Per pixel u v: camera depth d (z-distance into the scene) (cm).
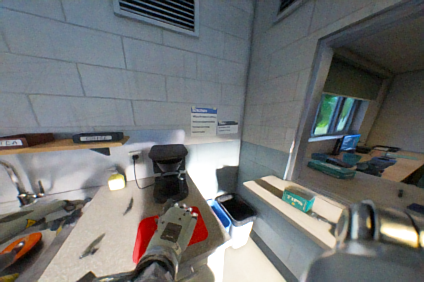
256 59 87.6
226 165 114.8
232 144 110.5
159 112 78.3
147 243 41.7
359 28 46.8
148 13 62.6
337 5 49.4
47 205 27.6
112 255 38.2
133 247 40.6
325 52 57.3
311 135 180.1
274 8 70.1
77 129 64.5
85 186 72.7
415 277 5.1
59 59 55.2
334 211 52.9
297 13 62.0
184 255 38.4
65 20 52.8
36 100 55.9
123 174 79.4
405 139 212.4
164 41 68.9
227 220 94.5
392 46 132.8
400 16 39.8
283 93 72.8
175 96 79.5
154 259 19.1
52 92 57.2
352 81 155.6
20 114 55.1
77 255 38.1
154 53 68.6
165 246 21.7
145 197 65.5
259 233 104.0
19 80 52.3
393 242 9.1
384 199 61.1
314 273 8.1
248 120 101.4
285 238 82.1
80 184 71.4
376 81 184.7
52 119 59.7
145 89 71.7
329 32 52.3
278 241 87.4
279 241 86.7
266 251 98.9
